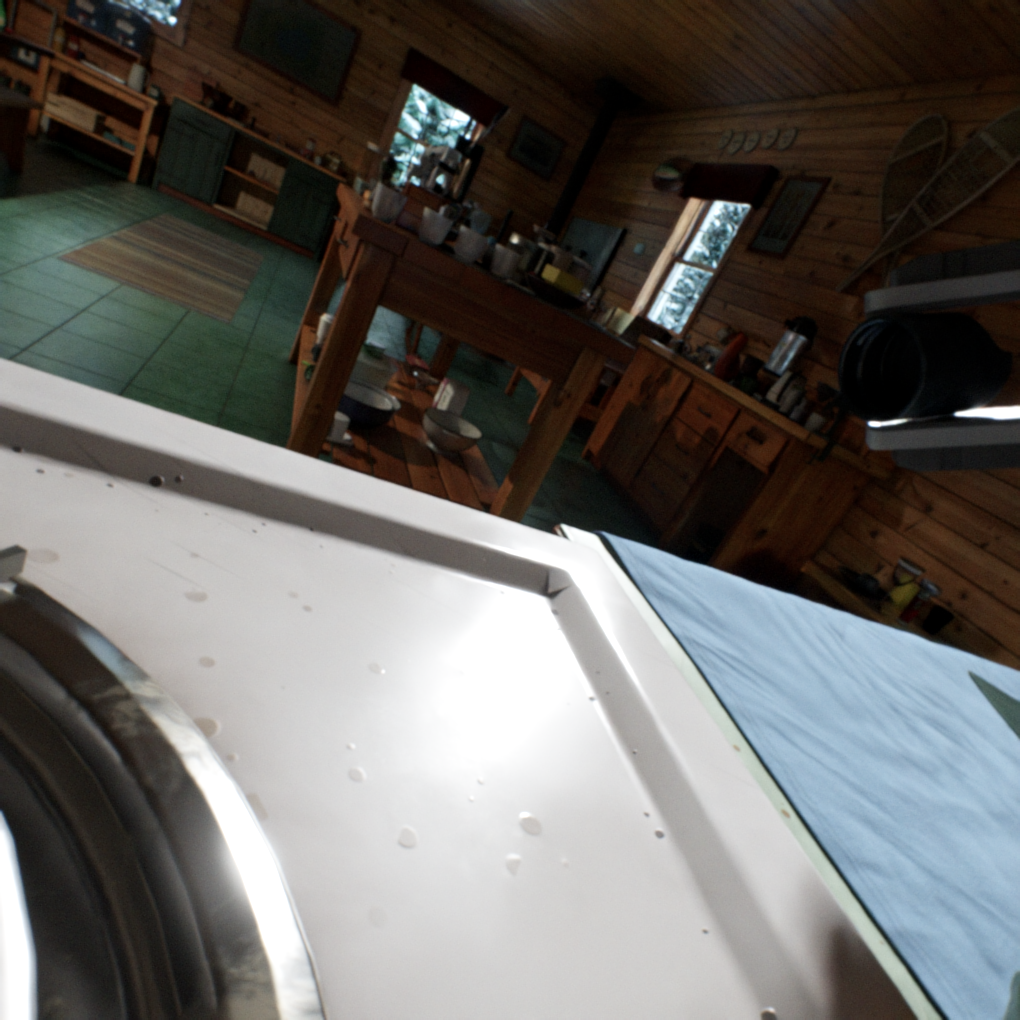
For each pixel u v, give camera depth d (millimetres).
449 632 137
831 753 183
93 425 132
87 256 3293
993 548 2497
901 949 124
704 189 4903
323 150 6563
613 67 5570
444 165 2130
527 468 2112
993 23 2744
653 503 3547
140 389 2266
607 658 150
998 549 2480
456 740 109
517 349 1925
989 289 155
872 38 3284
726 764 130
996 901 154
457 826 94
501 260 1811
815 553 3193
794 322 3500
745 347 4112
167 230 4698
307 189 6309
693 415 3462
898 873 146
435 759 103
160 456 136
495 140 6930
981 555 2527
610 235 6254
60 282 2815
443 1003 72
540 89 6811
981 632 2450
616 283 5930
